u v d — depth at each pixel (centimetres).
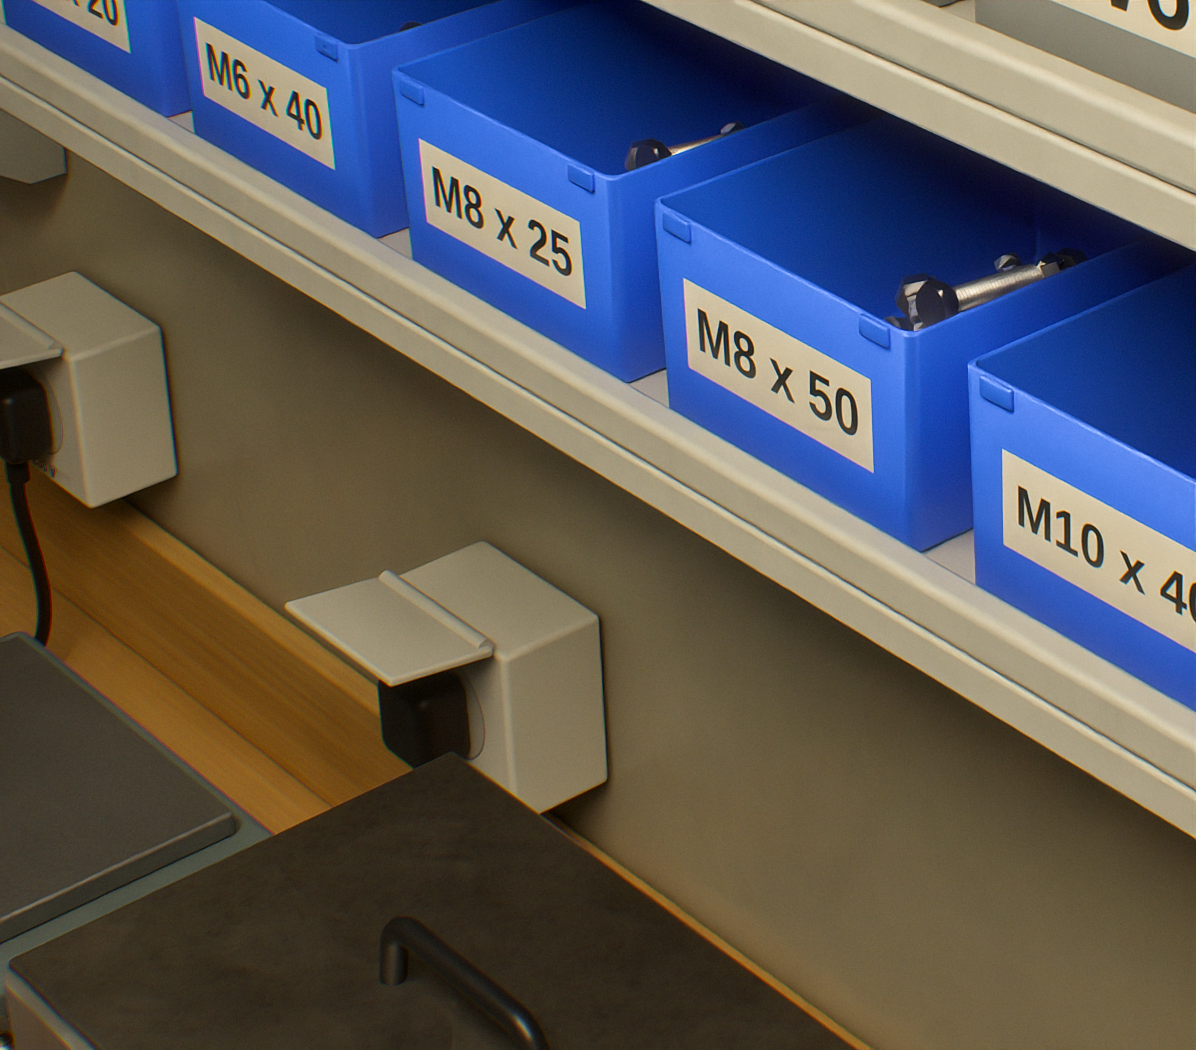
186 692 173.1
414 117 107.5
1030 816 123.5
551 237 103.5
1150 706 85.3
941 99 83.7
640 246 101.9
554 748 142.6
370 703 157.9
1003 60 81.6
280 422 159.5
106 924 123.0
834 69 86.7
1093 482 87.3
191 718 171.0
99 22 122.5
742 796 138.2
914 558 91.7
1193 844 116.8
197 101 118.8
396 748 142.7
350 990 119.6
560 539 143.1
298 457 159.1
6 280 178.5
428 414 148.5
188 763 153.1
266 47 113.6
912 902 131.1
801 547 94.3
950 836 127.8
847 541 92.7
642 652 140.8
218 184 114.3
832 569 93.5
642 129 115.7
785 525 94.6
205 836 146.8
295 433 158.6
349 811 129.1
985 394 89.4
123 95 119.7
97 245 168.8
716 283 97.6
